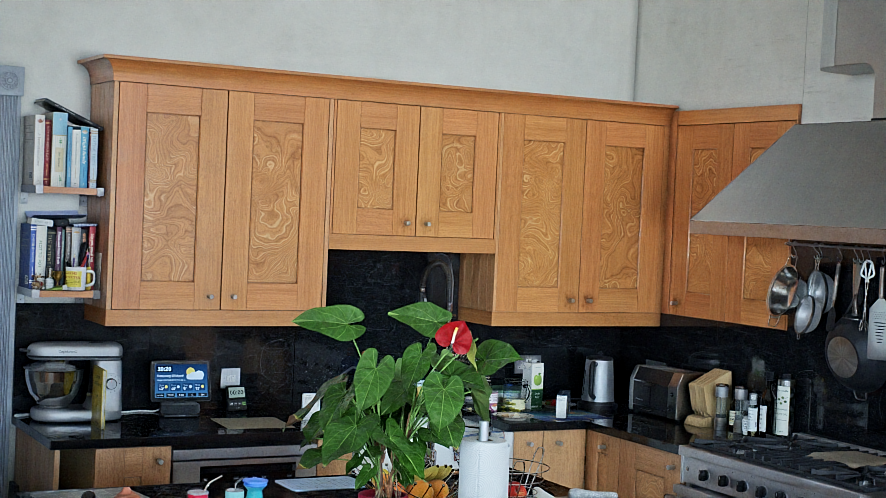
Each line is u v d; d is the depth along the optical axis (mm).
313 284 6144
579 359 7189
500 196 6556
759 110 6427
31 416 5779
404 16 6664
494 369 4049
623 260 6901
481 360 4118
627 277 6917
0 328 5862
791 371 6208
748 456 5573
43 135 5720
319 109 6117
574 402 7058
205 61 6228
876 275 5803
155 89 5781
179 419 5971
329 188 6157
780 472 5336
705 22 6804
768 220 5554
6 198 5843
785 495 5323
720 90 6696
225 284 5959
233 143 5945
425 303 4225
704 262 6747
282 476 5789
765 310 6361
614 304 6880
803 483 5228
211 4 6228
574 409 6806
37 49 5894
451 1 6775
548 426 6353
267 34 6354
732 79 6624
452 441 3836
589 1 7136
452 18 6782
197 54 6209
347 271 6569
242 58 6305
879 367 5687
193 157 5876
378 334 6659
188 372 6071
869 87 5880
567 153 6713
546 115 6644
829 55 5689
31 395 5775
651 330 7078
